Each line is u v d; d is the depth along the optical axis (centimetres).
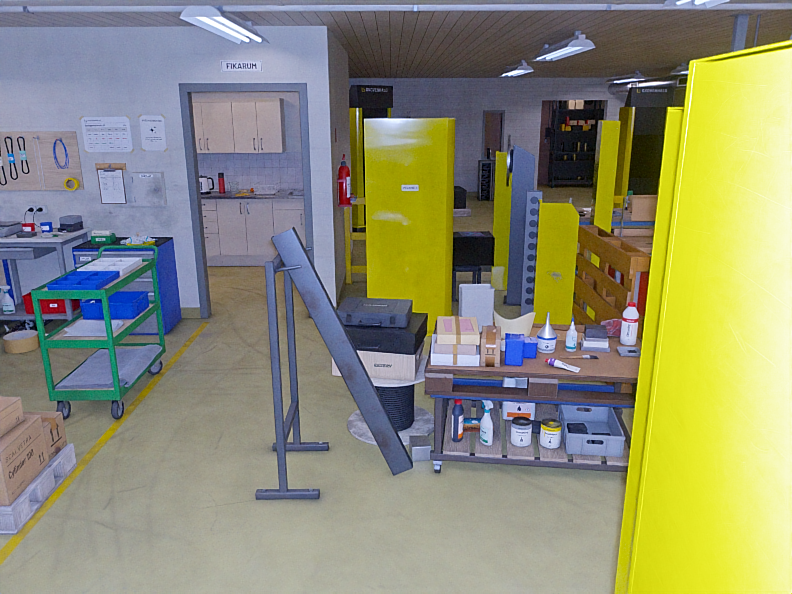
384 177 524.4
